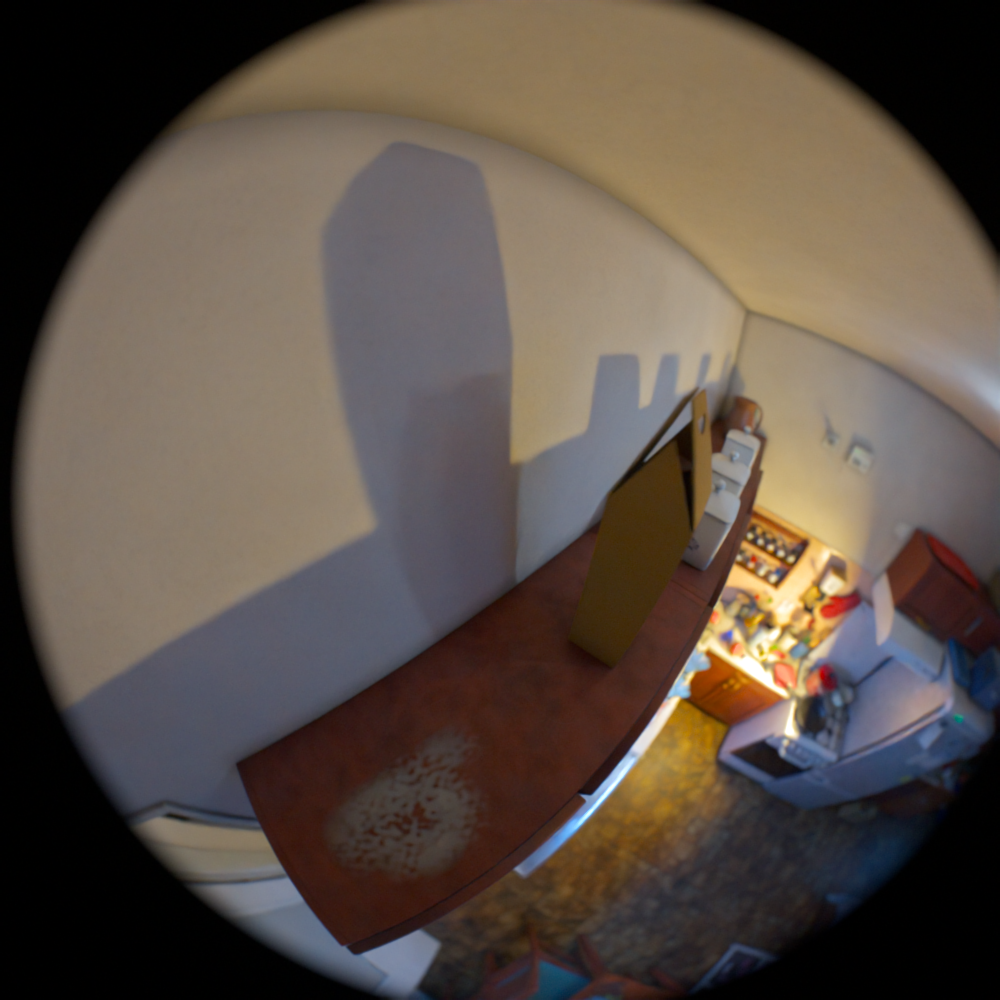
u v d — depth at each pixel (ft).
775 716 3.911
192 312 0.256
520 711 1.125
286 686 0.761
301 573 0.702
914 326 0.594
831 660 3.811
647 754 5.279
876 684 2.699
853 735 2.431
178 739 0.352
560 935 1.596
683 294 1.645
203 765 0.432
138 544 0.288
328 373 0.557
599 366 1.328
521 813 0.751
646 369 1.705
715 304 2.231
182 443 0.343
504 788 0.836
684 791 4.348
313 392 0.550
